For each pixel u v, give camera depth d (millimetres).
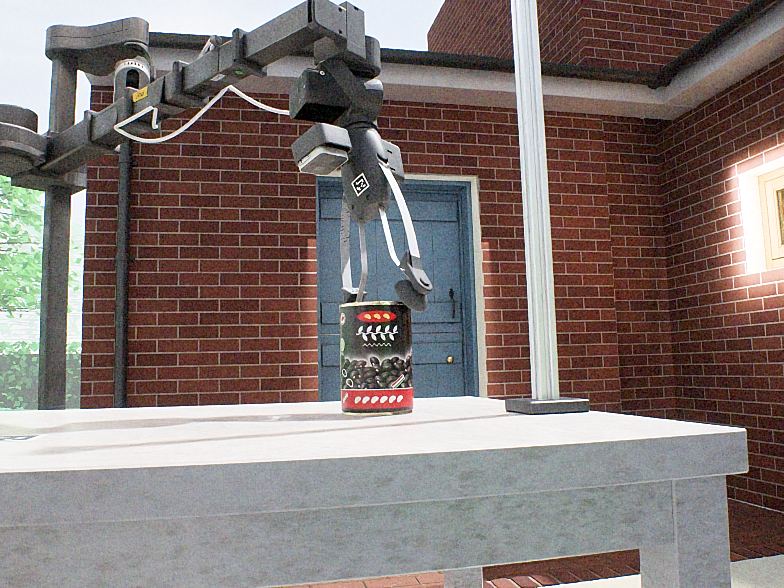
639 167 4549
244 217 3720
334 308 4067
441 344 4185
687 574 403
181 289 3602
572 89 3969
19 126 1006
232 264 3676
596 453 387
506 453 375
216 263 3658
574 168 4202
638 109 4206
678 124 4349
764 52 3405
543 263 623
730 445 409
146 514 328
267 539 350
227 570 343
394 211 4222
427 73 3777
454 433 447
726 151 3895
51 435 485
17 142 1000
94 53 1193
